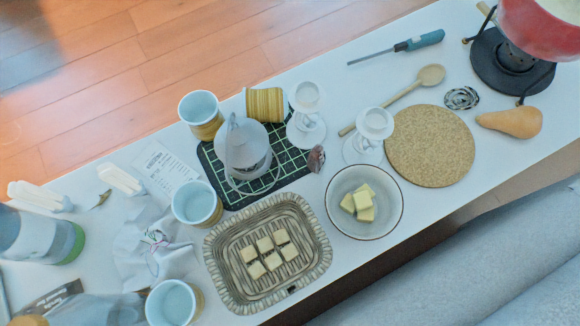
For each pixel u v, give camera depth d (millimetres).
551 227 777
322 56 826
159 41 1867
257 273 632
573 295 639
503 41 809
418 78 791
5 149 1665
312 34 1873
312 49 1841
